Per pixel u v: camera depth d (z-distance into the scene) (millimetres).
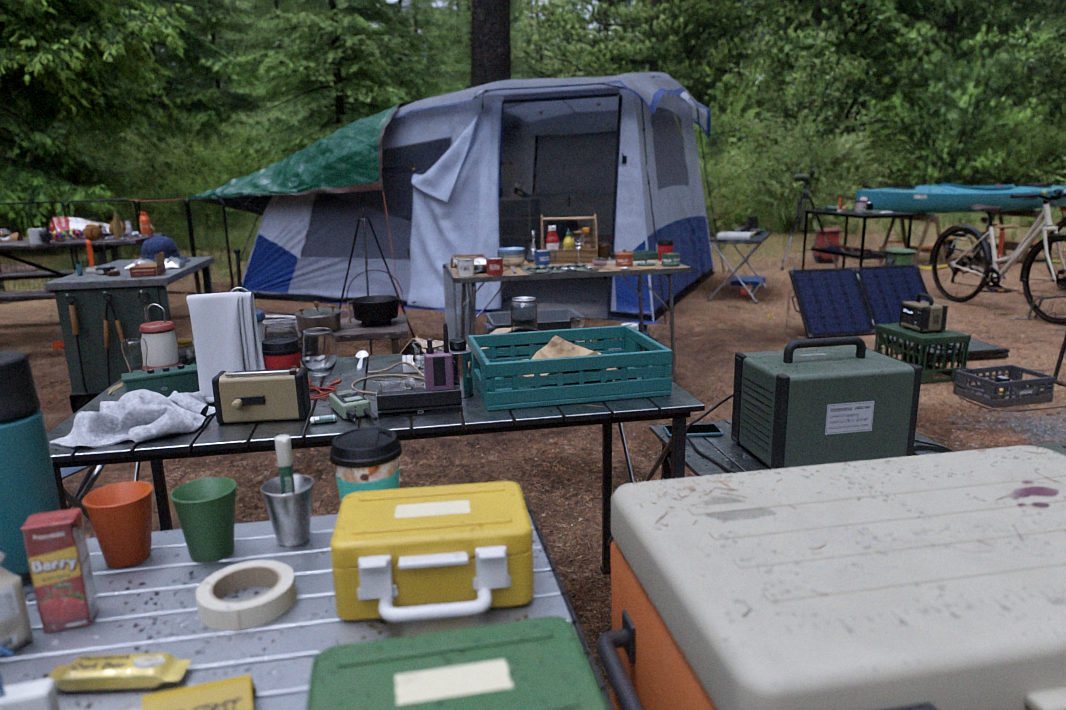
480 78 10973
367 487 890
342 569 747
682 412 1500
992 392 3628
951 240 9306
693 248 7686
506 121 8503
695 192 7941
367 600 757
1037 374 3767
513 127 8778
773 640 617
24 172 9662
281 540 920
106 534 863
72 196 9485
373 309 3545
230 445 1353
